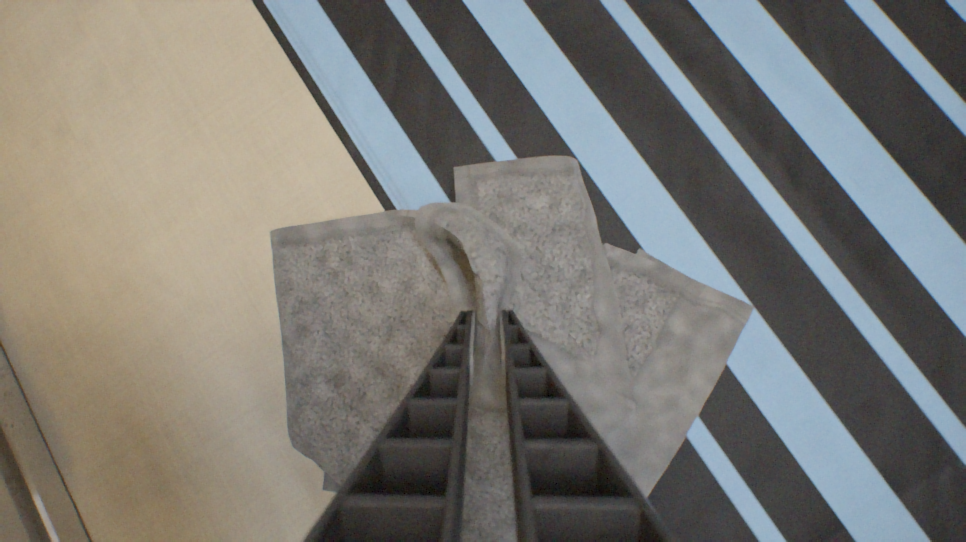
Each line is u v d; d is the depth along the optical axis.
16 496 0.230
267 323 0.241
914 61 0.214
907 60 0.214
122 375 0.249
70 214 0.263
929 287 0.204
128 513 0.241
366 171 0.242
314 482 0.230
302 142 0.249
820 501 0.201
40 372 0.255
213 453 0.238
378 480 0.088
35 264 0.262
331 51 0.251
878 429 0.201
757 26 0.224
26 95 0.274
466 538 0.180
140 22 0.269
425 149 0.239
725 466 0.207
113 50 0.270
